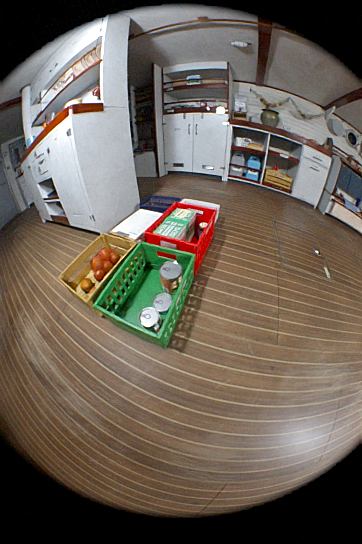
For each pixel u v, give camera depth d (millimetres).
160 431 268
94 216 818
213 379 412
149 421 296
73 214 905
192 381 411
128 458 157
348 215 1129
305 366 374
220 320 577
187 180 1880
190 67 757
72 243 963
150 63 666
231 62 558
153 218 916
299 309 571
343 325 441
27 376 278
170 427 283
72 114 345
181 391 385
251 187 1789
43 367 351
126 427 265
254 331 530
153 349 497
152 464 150
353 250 900
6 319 445
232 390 375
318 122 858
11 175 1391
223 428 269
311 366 363
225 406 333
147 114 1657
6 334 377
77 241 976
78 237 1014
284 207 1393
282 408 275
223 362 455
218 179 1960
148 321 467
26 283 674
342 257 823
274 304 608
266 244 915
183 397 369
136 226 858
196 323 573
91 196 735
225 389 381
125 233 802
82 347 469
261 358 446
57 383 323
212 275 744
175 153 1844
